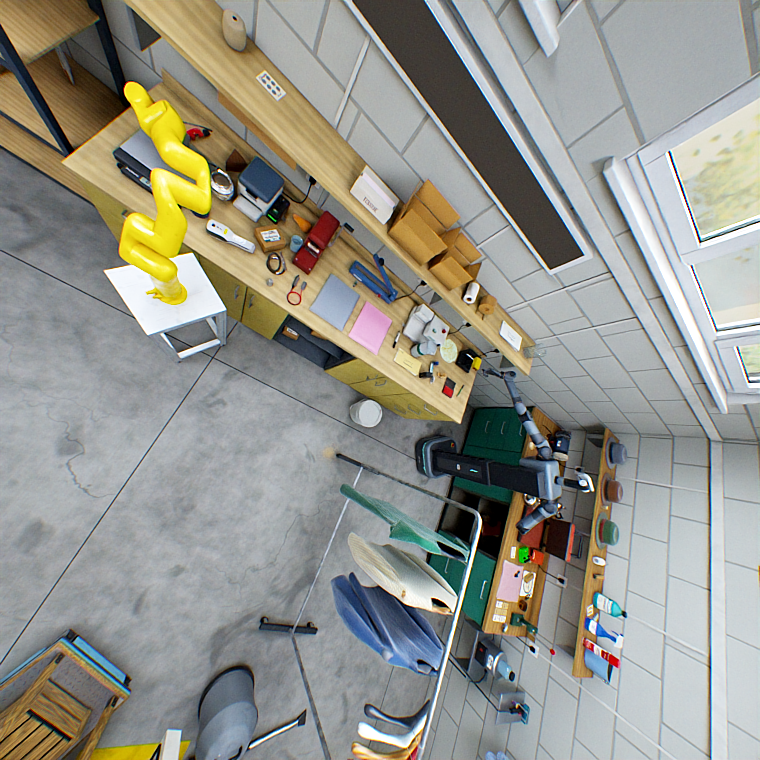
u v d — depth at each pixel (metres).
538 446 2.051
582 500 2.674
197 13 0.949
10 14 1.009
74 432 1.677
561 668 2.220
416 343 2.028
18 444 1.557
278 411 2.324
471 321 1.613
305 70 1.066
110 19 1.170
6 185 1.604
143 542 1.808
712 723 1.603
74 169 1.126
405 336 1.995
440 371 2.158
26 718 1.302
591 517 2.553
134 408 1.833
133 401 1.833
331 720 2.370
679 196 1.019
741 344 1.447
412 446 3.061
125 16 1.139
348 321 1.754
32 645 1.530
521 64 0.839
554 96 0.874
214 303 1.367
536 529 2.631
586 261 1.310
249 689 1.885
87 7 1.126
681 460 2.272
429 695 2.882
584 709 2.022
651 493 2.314
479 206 1.273
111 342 1.797
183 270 1.308
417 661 1.275
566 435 2.843
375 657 2.634
